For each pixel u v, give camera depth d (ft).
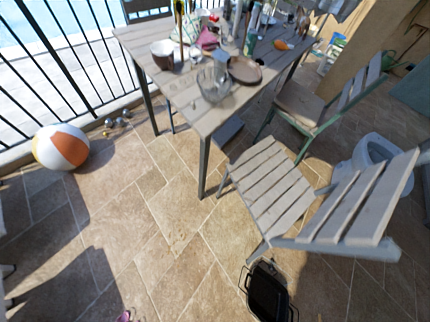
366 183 1.455
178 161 4.122
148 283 2.711
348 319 2.846
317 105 3.636
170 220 3.313
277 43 2.974
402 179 1.149
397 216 4.189
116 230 3.070
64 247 2.810
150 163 3.970
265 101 6.185
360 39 3.392
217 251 3.128
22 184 3.271
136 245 2.985
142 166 3.893
